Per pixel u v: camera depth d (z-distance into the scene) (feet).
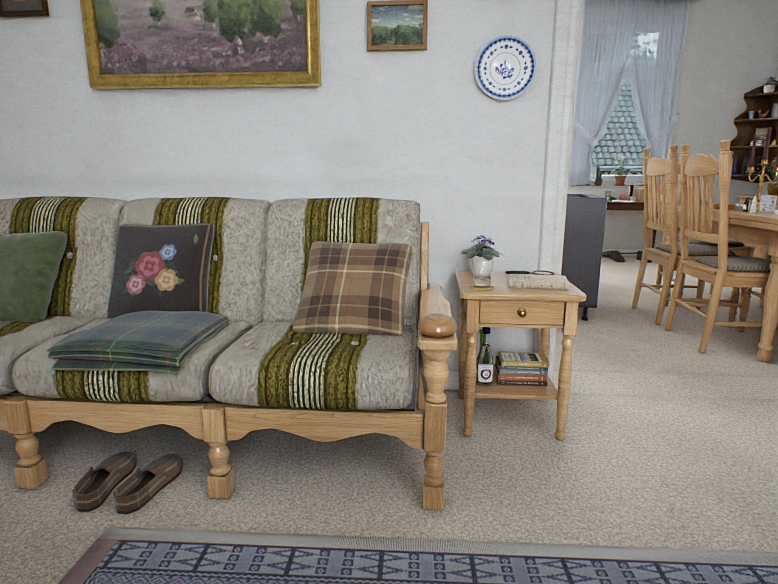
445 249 7.385
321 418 4.955
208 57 6.981
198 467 5.747
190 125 7.301
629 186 19.226
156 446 6.189
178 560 4.334
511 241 7.283
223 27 6.882
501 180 7.113
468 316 6.053
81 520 4.871
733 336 10.342
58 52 7.232
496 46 6.701
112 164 7.517
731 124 18.881
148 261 6.220
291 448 6.143
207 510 5.014
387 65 6.912
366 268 5.921
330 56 6.946
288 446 6.188
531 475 5.592
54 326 5.932
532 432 6.519
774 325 8.750
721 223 8.856
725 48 18.360
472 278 6.756
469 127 6.997
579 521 4.853
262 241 6.607
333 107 7.087
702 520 4.866
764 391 7.739
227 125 7.259
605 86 18.690
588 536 4.653
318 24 6.755
